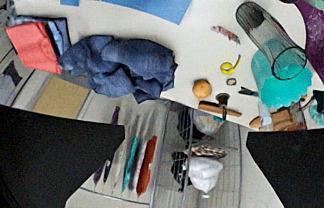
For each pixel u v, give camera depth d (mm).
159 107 2096
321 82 281
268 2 182
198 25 295
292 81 293
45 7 243
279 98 329
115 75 387
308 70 195
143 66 314
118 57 302
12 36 225
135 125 1814
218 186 1344
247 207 827
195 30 310
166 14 276
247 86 441
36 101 1427
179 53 385
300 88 257
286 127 542
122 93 433
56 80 1717
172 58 322
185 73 453
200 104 549
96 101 1765
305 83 231
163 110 2095
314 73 272
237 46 318
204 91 432
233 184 1148
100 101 1789
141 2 254
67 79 1805
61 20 279
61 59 277
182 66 428
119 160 1028
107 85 420
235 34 285
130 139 1692
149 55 310
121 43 317
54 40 327
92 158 55
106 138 66
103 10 283
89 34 355
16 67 1369
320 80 277
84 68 342
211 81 462
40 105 1437
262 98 337
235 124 1505
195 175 1085
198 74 446
